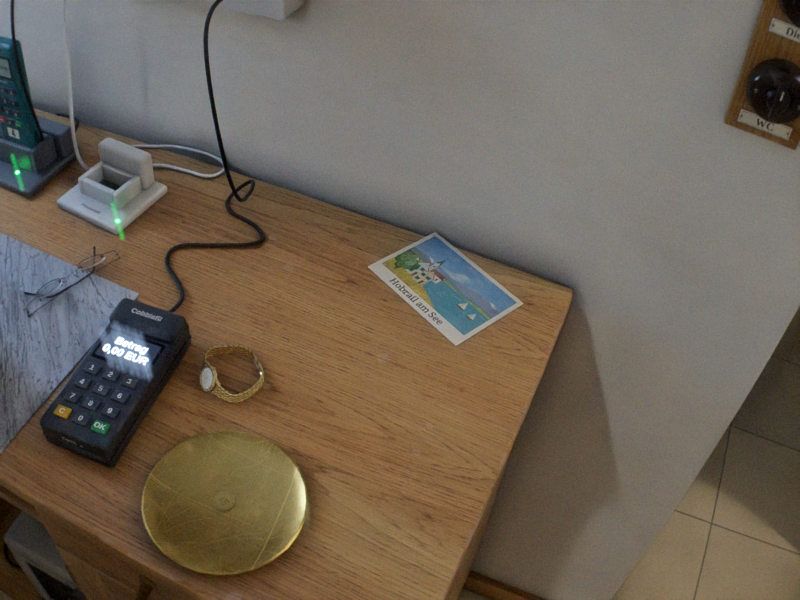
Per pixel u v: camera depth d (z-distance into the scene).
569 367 1.042
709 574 1.584
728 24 0.668
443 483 0.735
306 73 0.905
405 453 0.755
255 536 0.672
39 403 0.749
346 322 0.864
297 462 0.737
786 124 0.695
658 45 0.713
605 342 0.988
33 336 0.808
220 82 0.965
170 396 0.775
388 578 0.663
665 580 1.571
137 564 0.658
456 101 0.851
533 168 0.867
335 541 0.684
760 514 1.696
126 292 0.865
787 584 1.569
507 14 0.758
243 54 0.922
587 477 1.175
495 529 1.370
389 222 1.006
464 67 0.819
